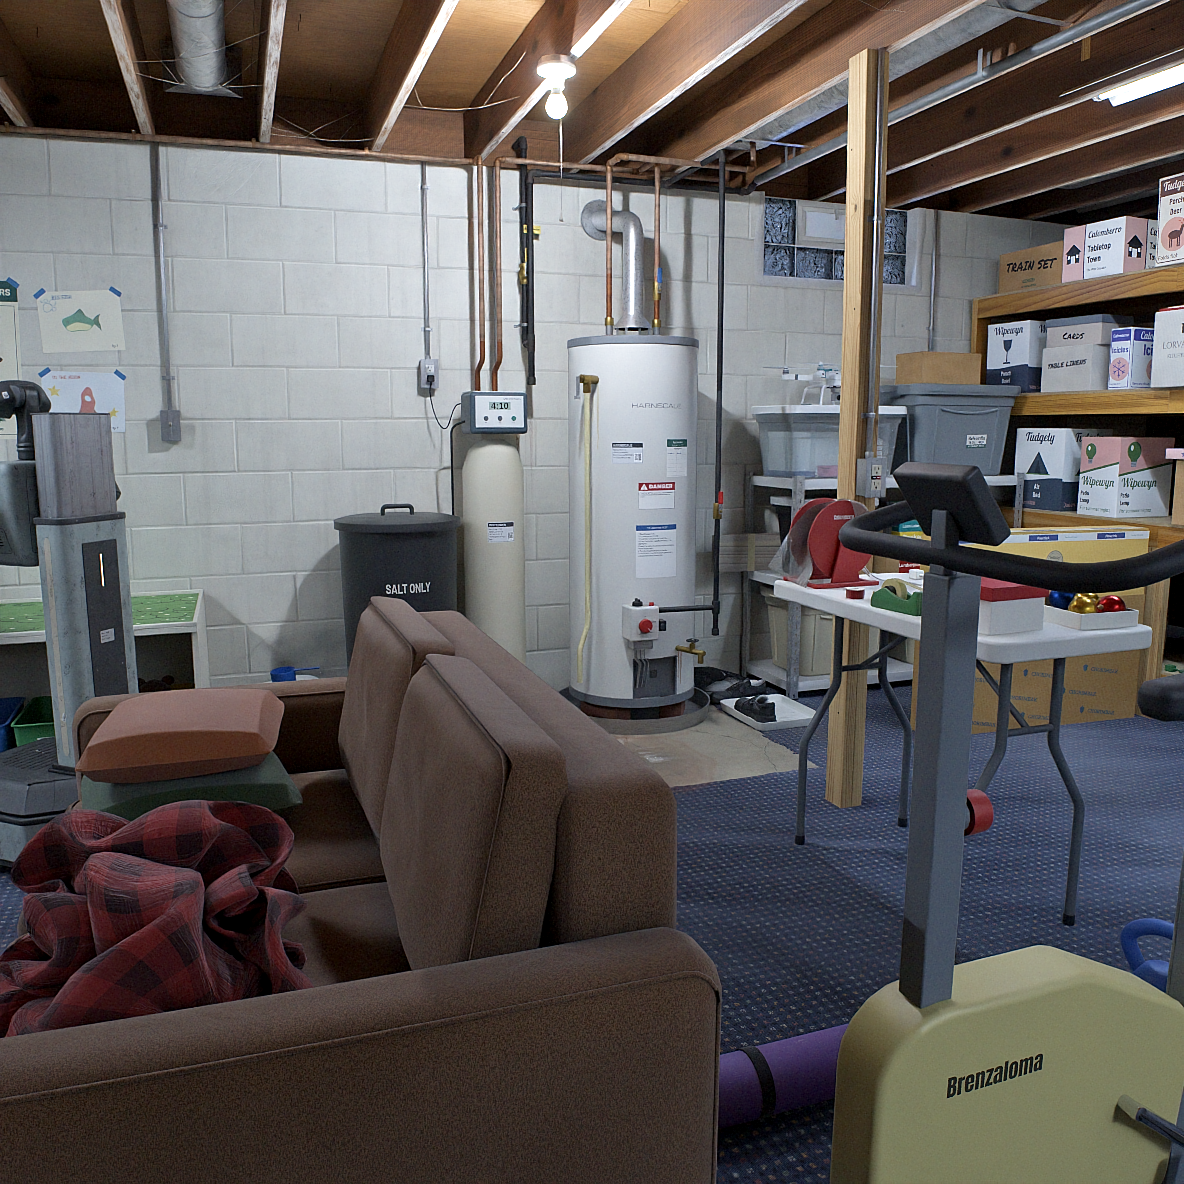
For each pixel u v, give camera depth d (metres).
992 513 0.999
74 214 3.458
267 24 2.570
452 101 3.834
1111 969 1.277
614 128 3.526
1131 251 3.949
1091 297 4.089
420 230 3.879
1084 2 2.520
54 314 3.484
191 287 3.628
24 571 3.579
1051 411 4.341
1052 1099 1.190
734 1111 1.588
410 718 1.440
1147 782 3.218
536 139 4.095
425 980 0.999
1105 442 4.077
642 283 3.797
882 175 2.748
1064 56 3.089
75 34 3.087
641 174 3.956
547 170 3.846
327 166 3.724
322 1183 0.913
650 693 3.856
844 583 2.618
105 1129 0.840
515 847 1.086
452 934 1.125
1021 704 3.800
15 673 3.581
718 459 3.716
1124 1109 1.224
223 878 1.219
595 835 1.091
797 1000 1.997
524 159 3.787
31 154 3.382
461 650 1.789
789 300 4.473
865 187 2.735
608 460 3.692
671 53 3.046
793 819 2.943
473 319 4.006
